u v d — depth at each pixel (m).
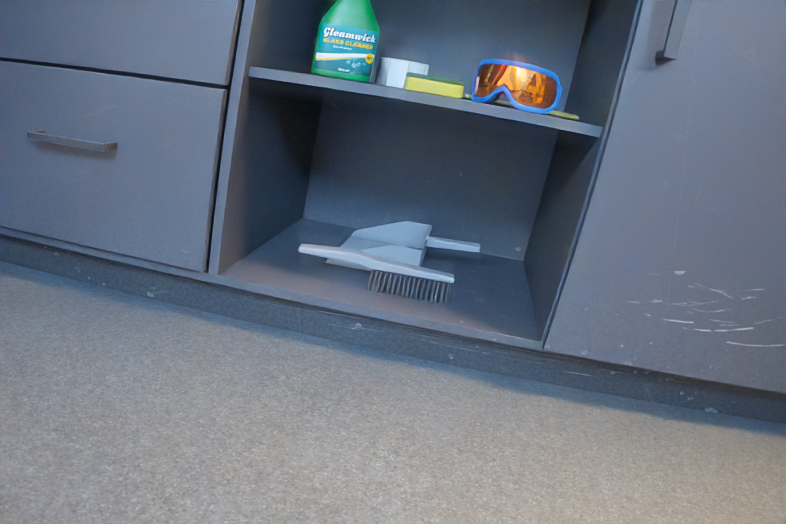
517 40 1.293
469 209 1.424
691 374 0.924
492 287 1.200
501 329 0.988
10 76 0.935
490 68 0.946
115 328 0.958
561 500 0.714
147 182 0.956
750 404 0.997
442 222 1.443
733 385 0.939
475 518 0.660
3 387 0.727
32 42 0.911
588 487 0.748
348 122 1.402
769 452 0.891
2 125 0.964
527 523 0.662
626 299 0.902
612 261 0.888
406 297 1.062
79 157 0.961
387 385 0.943
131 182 0.961
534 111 0.930
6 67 0.931
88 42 0.898
